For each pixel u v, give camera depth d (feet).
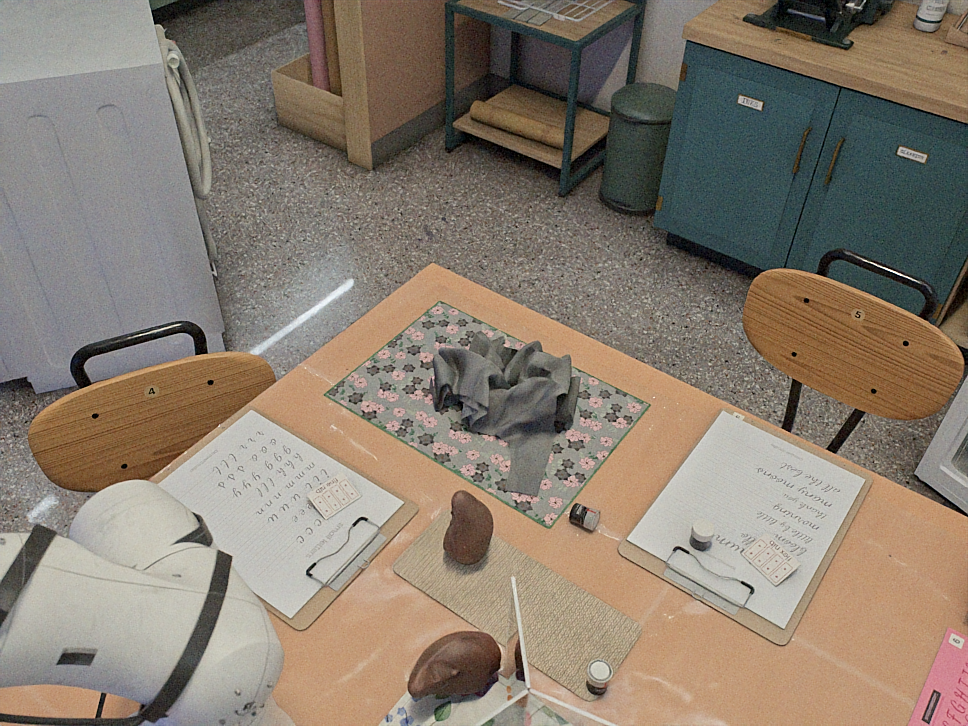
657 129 9.623
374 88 10.397
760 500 4.239
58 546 2.205
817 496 4.263
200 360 4.731
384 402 4.673
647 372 4.879
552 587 3.889
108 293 7.716
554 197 10.619
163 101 6.777
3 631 2.003
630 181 10.092
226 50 13.263
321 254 9.730
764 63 7.969
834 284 5.188
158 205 7.323
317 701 3.509
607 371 4.879
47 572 2.119
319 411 4.623
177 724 2.750
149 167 7.083
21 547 2.116
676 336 8.880
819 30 8.029
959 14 8.448
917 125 7.476
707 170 8.909
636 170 9.979
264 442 4.439
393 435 4.510
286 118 11.573
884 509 4.239
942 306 8.218
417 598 3.847
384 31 10.118
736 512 4.186
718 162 8.785
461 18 11.174
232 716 2.339
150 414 4.793
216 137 11.460
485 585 3.890
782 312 5.447
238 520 4.098
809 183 8.341
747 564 3.980
